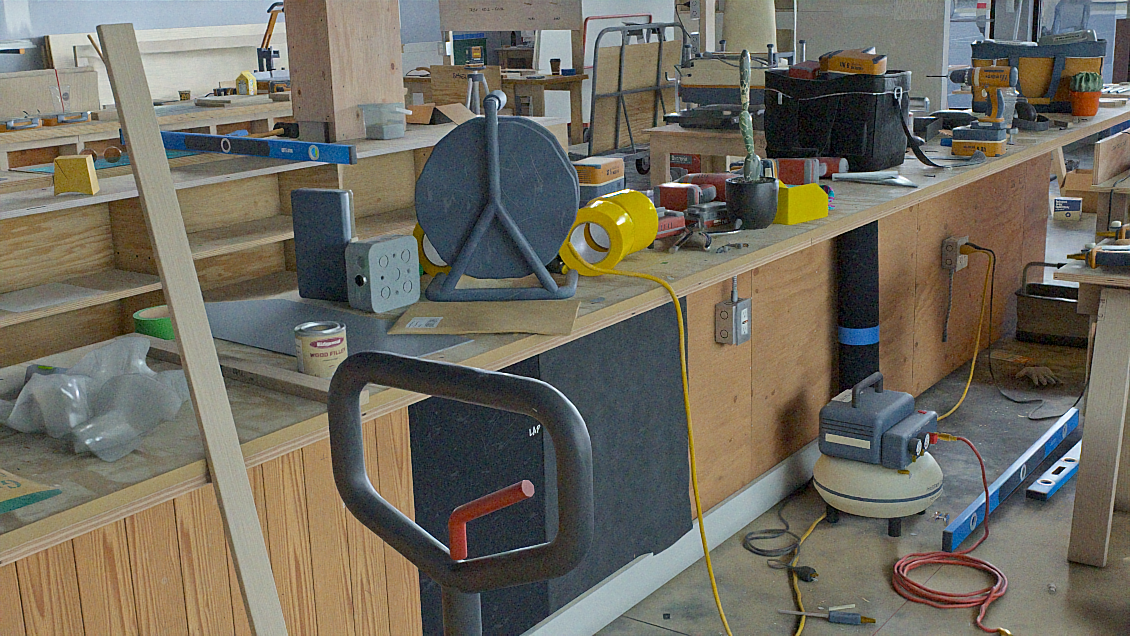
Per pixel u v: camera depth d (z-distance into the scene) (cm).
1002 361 519.1
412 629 256.1
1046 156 571.5
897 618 314.2
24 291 375.4
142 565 201.5
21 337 380.2
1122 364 333.8
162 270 155.6
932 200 464.7
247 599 160.1
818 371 402.5
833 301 405.4
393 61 493.7
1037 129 455.5
